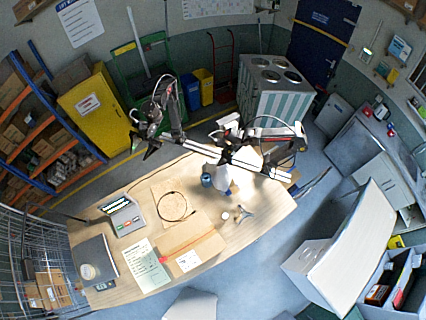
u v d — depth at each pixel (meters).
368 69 1.151
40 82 0.911
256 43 2.312
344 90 1.665
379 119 1.163
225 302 1.159
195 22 1.567
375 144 1.155
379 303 0.419
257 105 1.555
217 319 1.049
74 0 0.567
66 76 0.928
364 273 0.612
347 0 0.786
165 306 1.116
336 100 1.734
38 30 0.505
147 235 0.789
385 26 0.599
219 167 0.862
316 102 2.267
